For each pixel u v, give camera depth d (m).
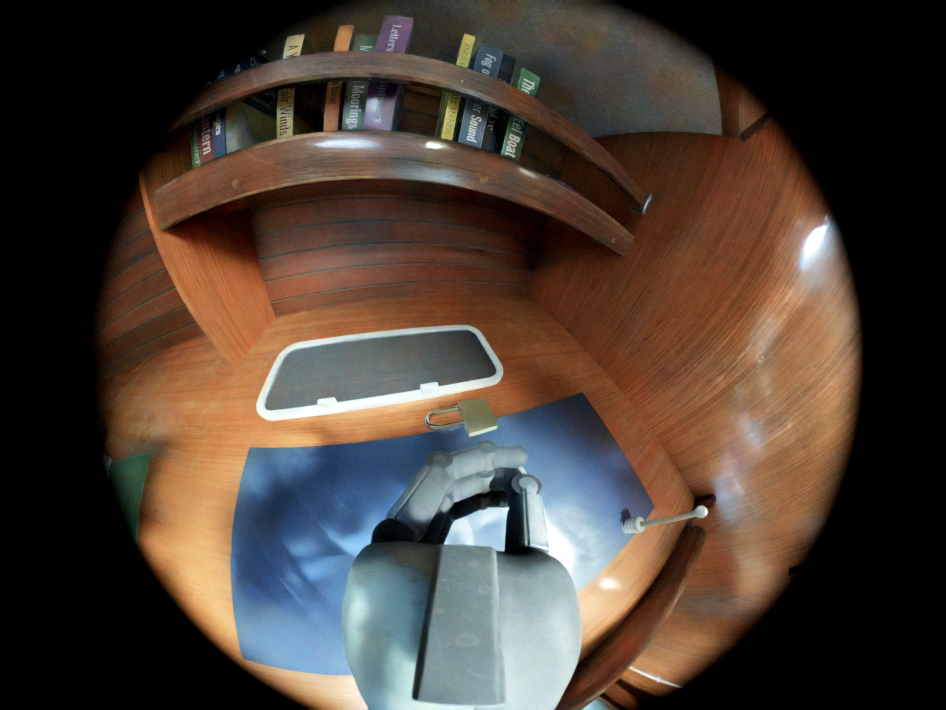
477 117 0.110
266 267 0.224
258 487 0.093
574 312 0.452
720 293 0.134
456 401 0.248
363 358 0.262
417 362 0.280
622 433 0.251
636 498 0.165
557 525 0.143
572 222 0.212
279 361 0.206
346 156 0.089
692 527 0.106
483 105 0.099
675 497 0.160
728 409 0.132
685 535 0.104
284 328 0.271
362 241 0.312
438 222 0.366
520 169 0.146
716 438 0.144
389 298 0.427
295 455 0.136
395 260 0.376
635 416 0.287
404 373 0.264
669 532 0.120
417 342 0.316
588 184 0.301
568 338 0.454
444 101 0.105
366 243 0.323
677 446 0.209
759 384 0.087
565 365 0.361
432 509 0.065
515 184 0.159
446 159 0.123
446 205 0.341
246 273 0.180
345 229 0.278
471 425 0.207
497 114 0.117
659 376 0.254
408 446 0.186
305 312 0.322
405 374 0.258
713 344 0.157
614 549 0.117
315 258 0.279
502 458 0.106
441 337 0.340
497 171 0.144
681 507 0.145
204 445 0.081
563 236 0.430
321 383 0.213
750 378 0.101
